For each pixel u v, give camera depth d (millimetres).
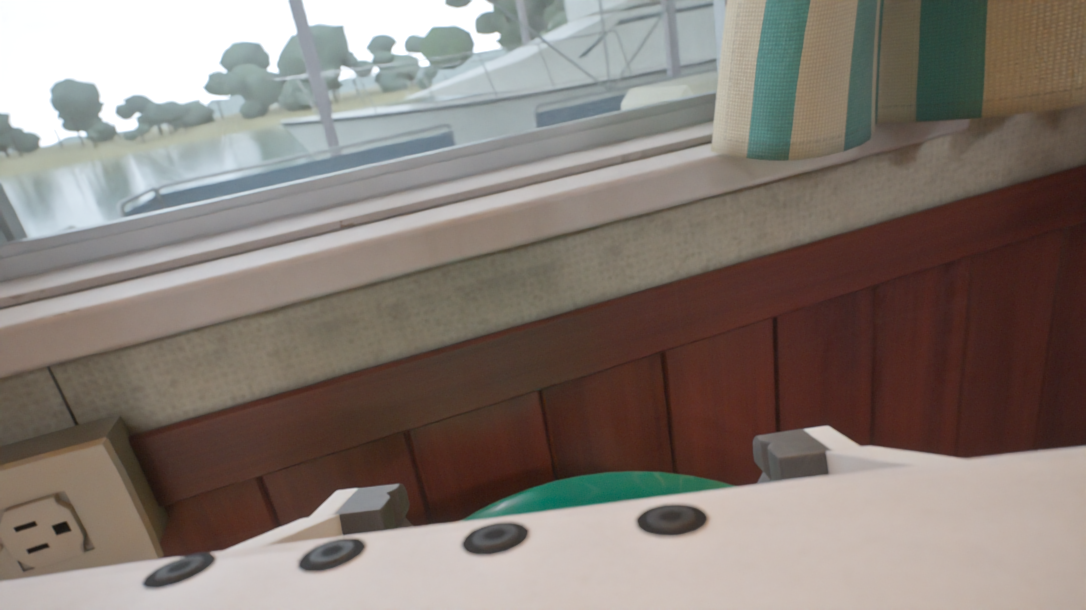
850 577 54
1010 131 422
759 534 64
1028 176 439
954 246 431
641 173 313
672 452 424
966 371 481
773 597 53
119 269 297
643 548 65
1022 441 525
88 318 260
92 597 76
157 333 270
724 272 384
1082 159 448
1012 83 278
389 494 126
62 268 328
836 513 66
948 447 502
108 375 307
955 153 415
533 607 58
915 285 440
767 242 393
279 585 70
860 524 63
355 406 341
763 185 380
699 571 59
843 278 412
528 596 60
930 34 297
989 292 463
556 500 350
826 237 403
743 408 428
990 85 284
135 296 264
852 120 280
